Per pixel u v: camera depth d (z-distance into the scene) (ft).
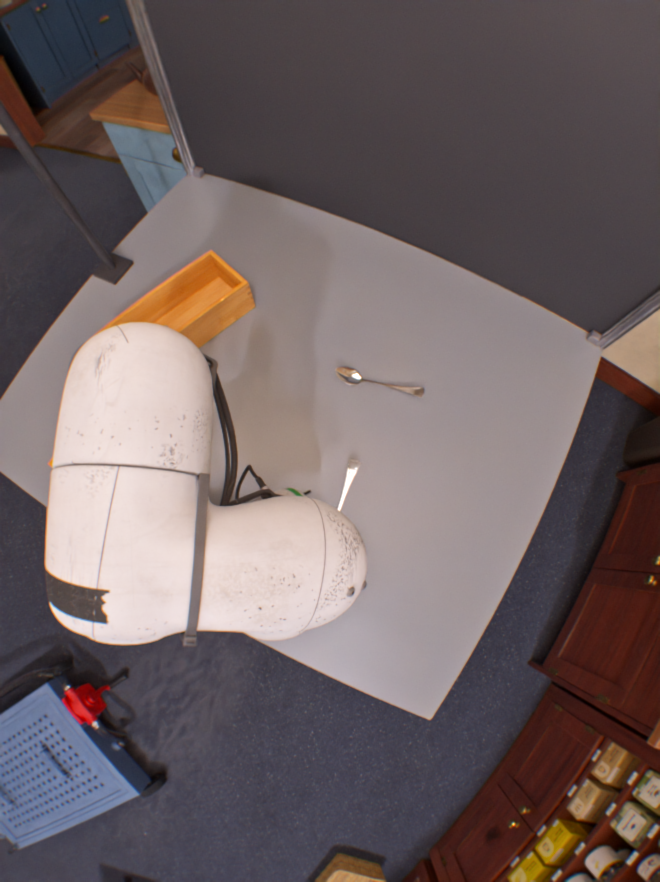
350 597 0.673
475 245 2.110
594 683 3.211
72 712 3.671
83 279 5.624
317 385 2.157
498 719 4.299
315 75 1.476
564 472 4.987
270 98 1.700
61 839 3.751
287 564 0.603
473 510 2.017
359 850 3.877
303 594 0.610
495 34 0.979
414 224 2.189
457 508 2.019
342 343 2.211
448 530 1.995
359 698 4.387
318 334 2.223
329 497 2.031
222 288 2.248
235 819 3.981
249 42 1.385
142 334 0.606
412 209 2.083
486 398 2.147
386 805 4.046
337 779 4.139
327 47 1.304
